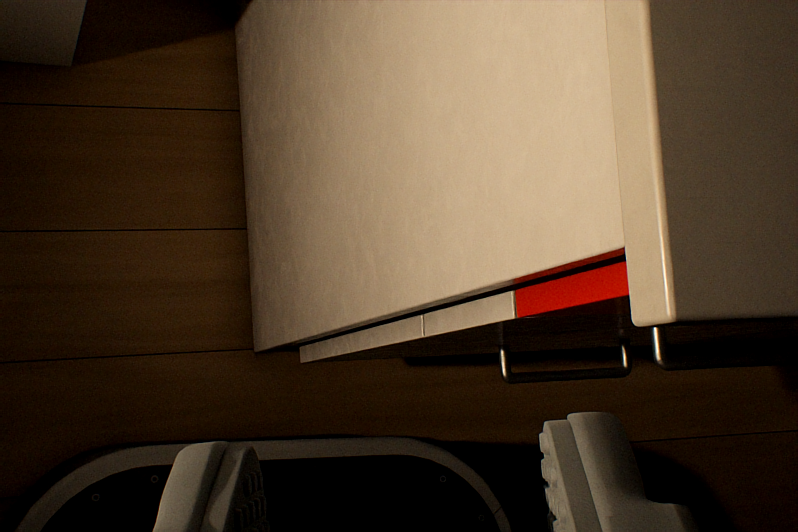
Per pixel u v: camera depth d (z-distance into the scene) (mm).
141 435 1269
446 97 761
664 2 528
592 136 583
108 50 1312
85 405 1254
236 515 149
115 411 1263
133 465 1020
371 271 916
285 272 1174
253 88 1283
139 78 1319
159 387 1281
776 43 545
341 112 979
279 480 1059
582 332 954
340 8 973
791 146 541
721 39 536
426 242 802
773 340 1551
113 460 1015
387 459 1095
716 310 517
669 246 513
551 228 627
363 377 1359
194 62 1342
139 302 1286
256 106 1272
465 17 729
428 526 1100
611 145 566
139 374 1276
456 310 809
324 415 1338
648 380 1483
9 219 1254
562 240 615
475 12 714
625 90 538
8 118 1267
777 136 539
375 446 1094
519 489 1406
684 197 519
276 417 1320
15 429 1229
